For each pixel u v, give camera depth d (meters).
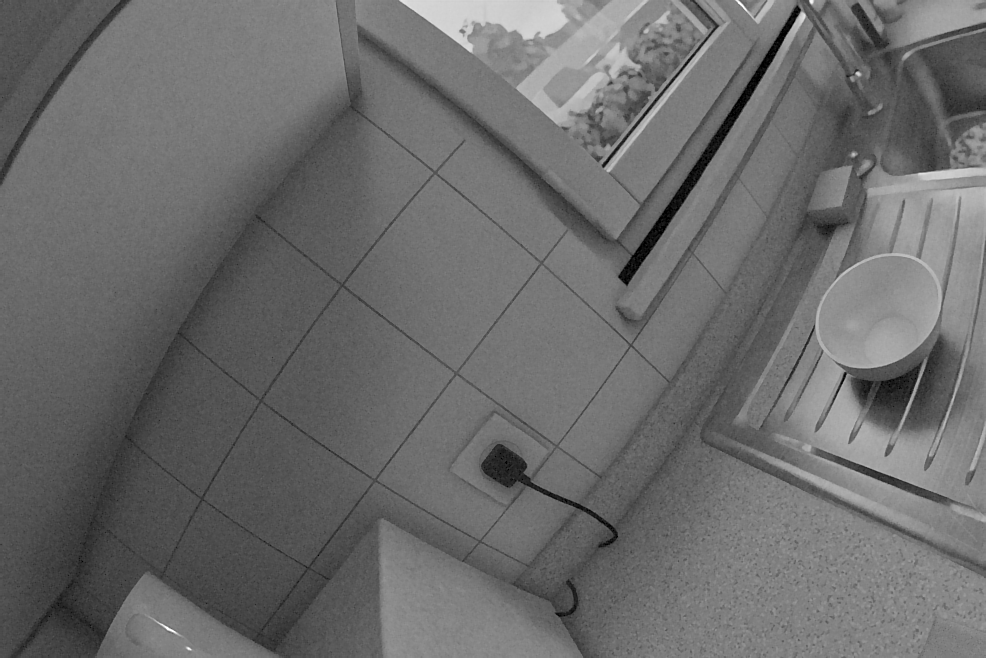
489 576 0.451
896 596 0.190
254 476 0.407
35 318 0.140
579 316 0.482
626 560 0.459
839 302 0.377
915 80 0.479
